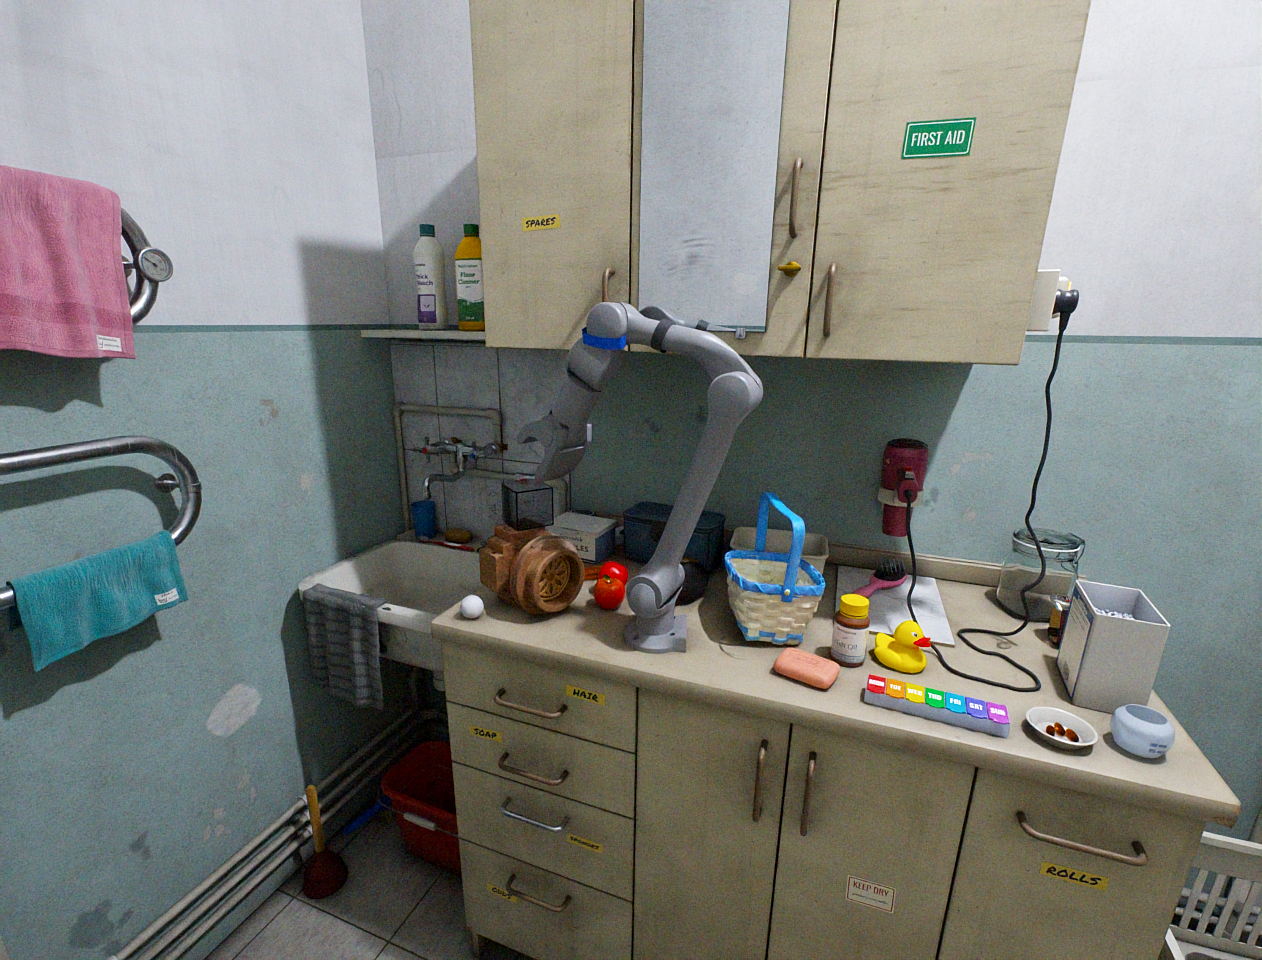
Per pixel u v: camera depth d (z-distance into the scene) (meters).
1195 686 1.208
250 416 1.336
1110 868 0.799
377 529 1.744
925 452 1.182
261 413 1.360
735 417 0.866
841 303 0.922
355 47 1.485
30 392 0.977
